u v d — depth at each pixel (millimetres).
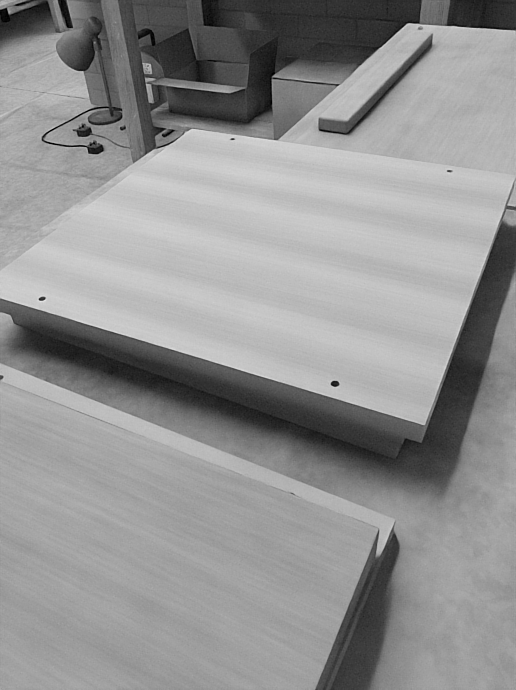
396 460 298
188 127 2140
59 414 292
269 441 311
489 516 272
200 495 253
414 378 289
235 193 439
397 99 841
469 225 389
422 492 284
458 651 230
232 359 306
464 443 304
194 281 359
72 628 214
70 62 2596
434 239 379
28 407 297
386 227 393
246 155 486
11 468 269
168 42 2174
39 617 218
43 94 3086
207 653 205
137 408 334
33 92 3118
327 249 377
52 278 370
